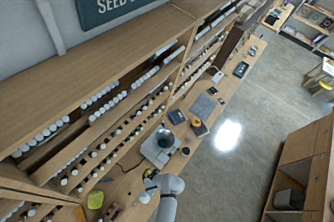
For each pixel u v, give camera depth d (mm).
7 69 348
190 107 1627
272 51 4135
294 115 3103
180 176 2147
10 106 325
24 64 370
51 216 729
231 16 1129
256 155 2511
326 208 1346
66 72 391
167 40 527
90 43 456
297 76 3772
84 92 372
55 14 358
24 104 332
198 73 1448
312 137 2101
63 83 374
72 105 352
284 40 4541
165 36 535
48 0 332
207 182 2169
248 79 3405
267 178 2350
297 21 4469
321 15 4111
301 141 2242
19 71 370
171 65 767
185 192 2057
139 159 1279
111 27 507
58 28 381
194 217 1933
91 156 675
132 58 456
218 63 1762
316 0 3878
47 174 456
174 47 764
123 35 500
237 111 2900
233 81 1944
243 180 2271
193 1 698
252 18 1568
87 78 393
